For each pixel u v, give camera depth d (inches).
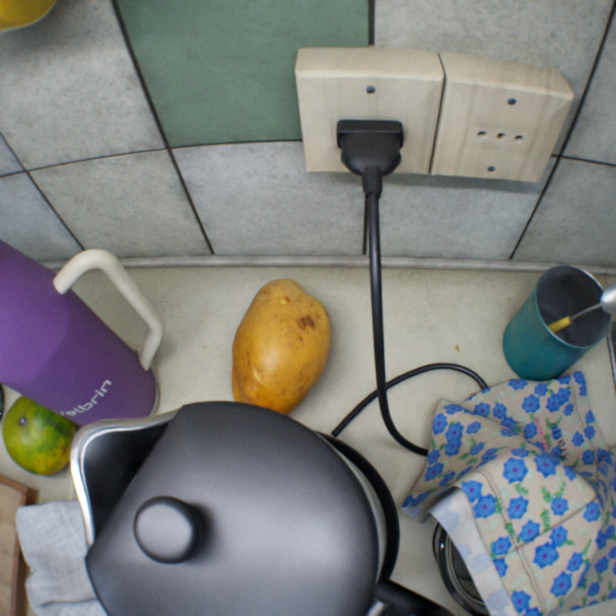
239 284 17.57
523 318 13.58
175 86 10.37
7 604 11.31
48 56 8.90
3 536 12.77
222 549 5.34
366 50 9.16
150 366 15.99
